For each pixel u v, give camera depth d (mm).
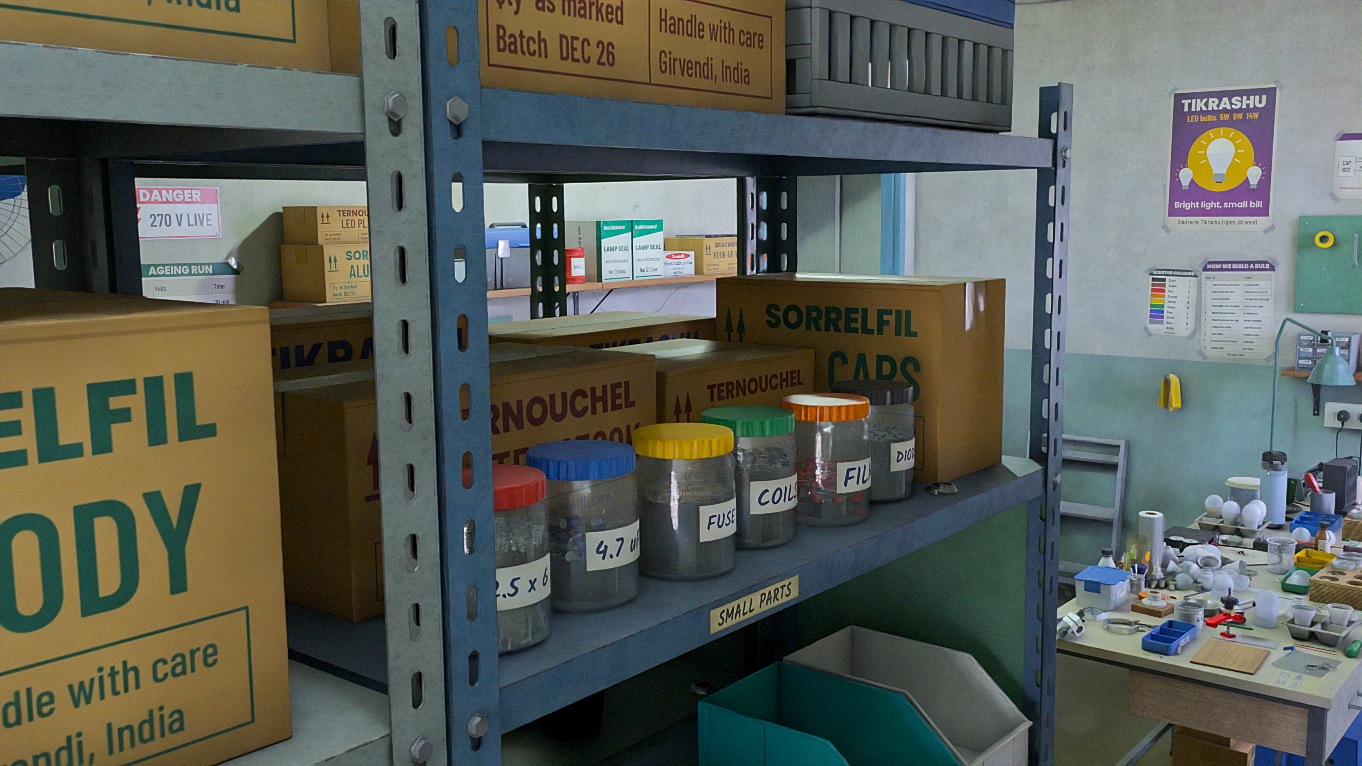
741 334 1442
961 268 5855
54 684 588
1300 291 4932
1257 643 3103
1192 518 5306
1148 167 5261
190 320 626
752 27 976
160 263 3067
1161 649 3034
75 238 930
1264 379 5063
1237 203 5054
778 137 941
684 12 905
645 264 4179
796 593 1008
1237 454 5161
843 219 6233
